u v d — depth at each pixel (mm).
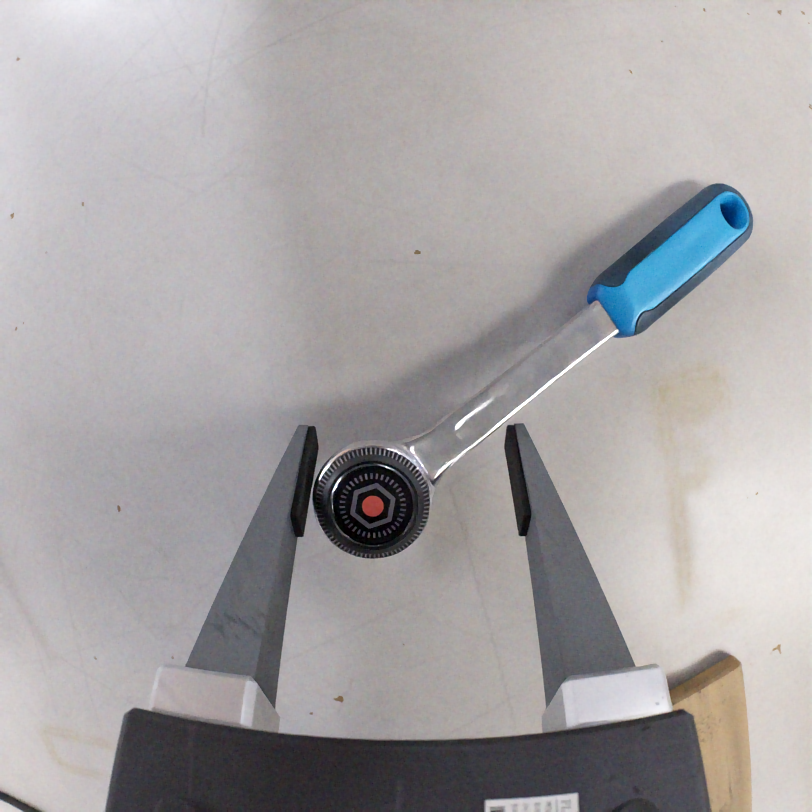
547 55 162
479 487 164
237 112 163
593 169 163
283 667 165
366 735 166
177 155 163
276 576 109
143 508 165
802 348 163
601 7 161
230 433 164
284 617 113
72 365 164
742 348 163
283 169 163
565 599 102
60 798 168
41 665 166
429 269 163
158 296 164
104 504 165
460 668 165
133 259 163
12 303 164
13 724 167
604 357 164
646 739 56
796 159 162
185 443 164
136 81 162
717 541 164
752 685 166
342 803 51
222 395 164
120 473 165
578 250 163
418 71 162
